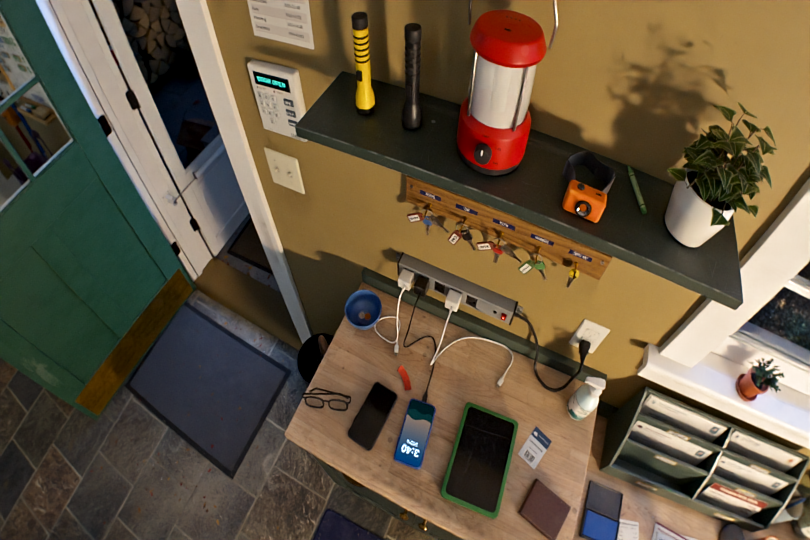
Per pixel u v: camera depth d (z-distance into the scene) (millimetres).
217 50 842
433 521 879
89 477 1693
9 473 1657
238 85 909
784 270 545
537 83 590
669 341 803
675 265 497
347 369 1084
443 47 622
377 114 667
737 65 422
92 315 1663
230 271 2356
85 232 1510
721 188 425
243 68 861
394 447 973
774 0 352
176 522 1618
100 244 1599
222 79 891
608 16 473
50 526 1545
